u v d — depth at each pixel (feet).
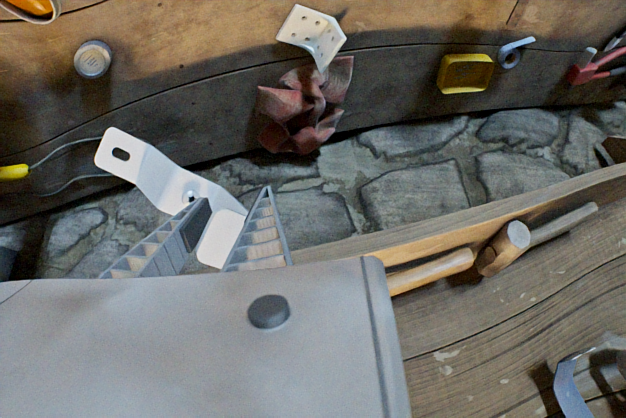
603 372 1.182
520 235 1.155
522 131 2.091
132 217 1.874
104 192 2.018
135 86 1.378
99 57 1.115
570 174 1.986
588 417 1.033
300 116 1.793
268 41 1.398
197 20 1.195
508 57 1.702
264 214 0.426
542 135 2.086
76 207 2.011
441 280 1.526
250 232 0.364
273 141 1.851
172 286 0.186
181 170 0.548
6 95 1.111
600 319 1.307
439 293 1.495
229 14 1.219
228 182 2.044
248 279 0.183
